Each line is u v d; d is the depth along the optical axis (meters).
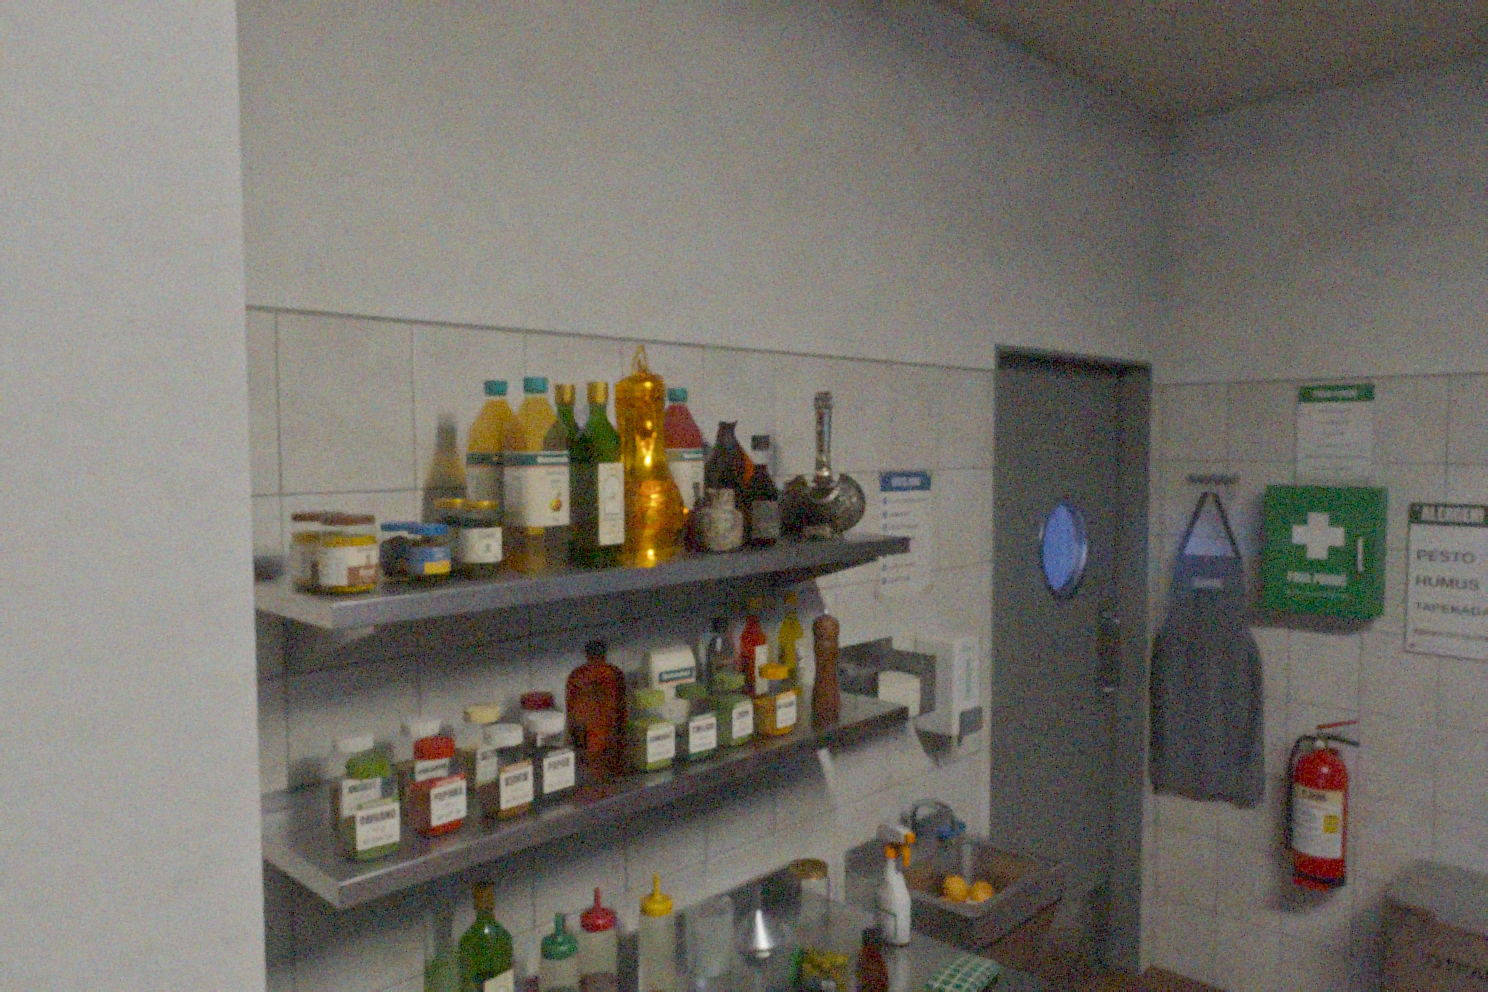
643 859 1.972
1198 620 3.460
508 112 1.702
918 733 2.608
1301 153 3.252
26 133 0.152
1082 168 3.106
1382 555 3.108
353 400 1.534
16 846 0.154
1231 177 3.398
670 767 1.664
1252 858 3.445
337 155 1.503
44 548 0.155
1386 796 3.167
